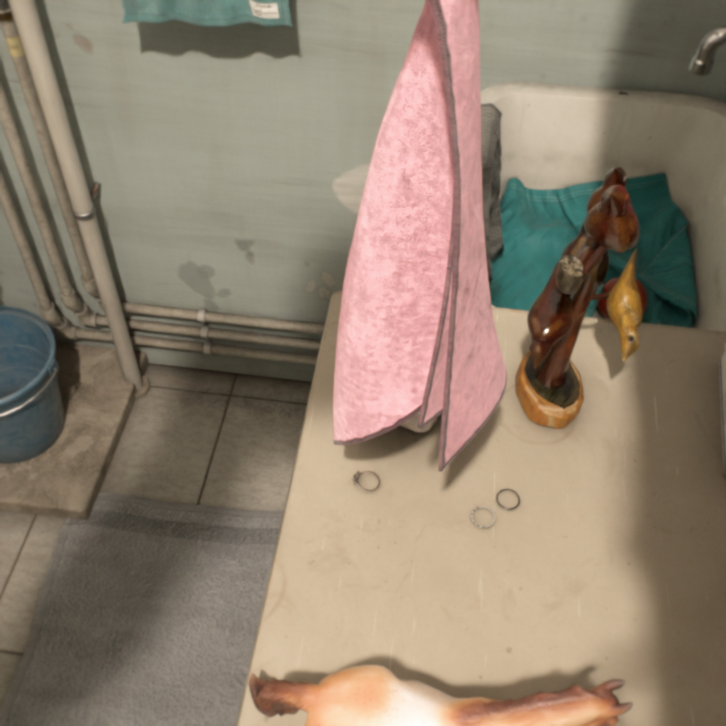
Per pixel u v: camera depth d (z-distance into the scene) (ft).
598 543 2.368
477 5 1.333
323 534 2.375
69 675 4.999
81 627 5.174
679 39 4.090
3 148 5.140
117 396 6.130
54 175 4.960
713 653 2.181
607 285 3.917
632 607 2.254
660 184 4.393
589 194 4.446
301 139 4.797
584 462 2.533
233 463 5.943
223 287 5.771
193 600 5.289
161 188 5.201
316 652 2.168
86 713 4.868
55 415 5.726
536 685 2.124
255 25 4.326
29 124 4.981
